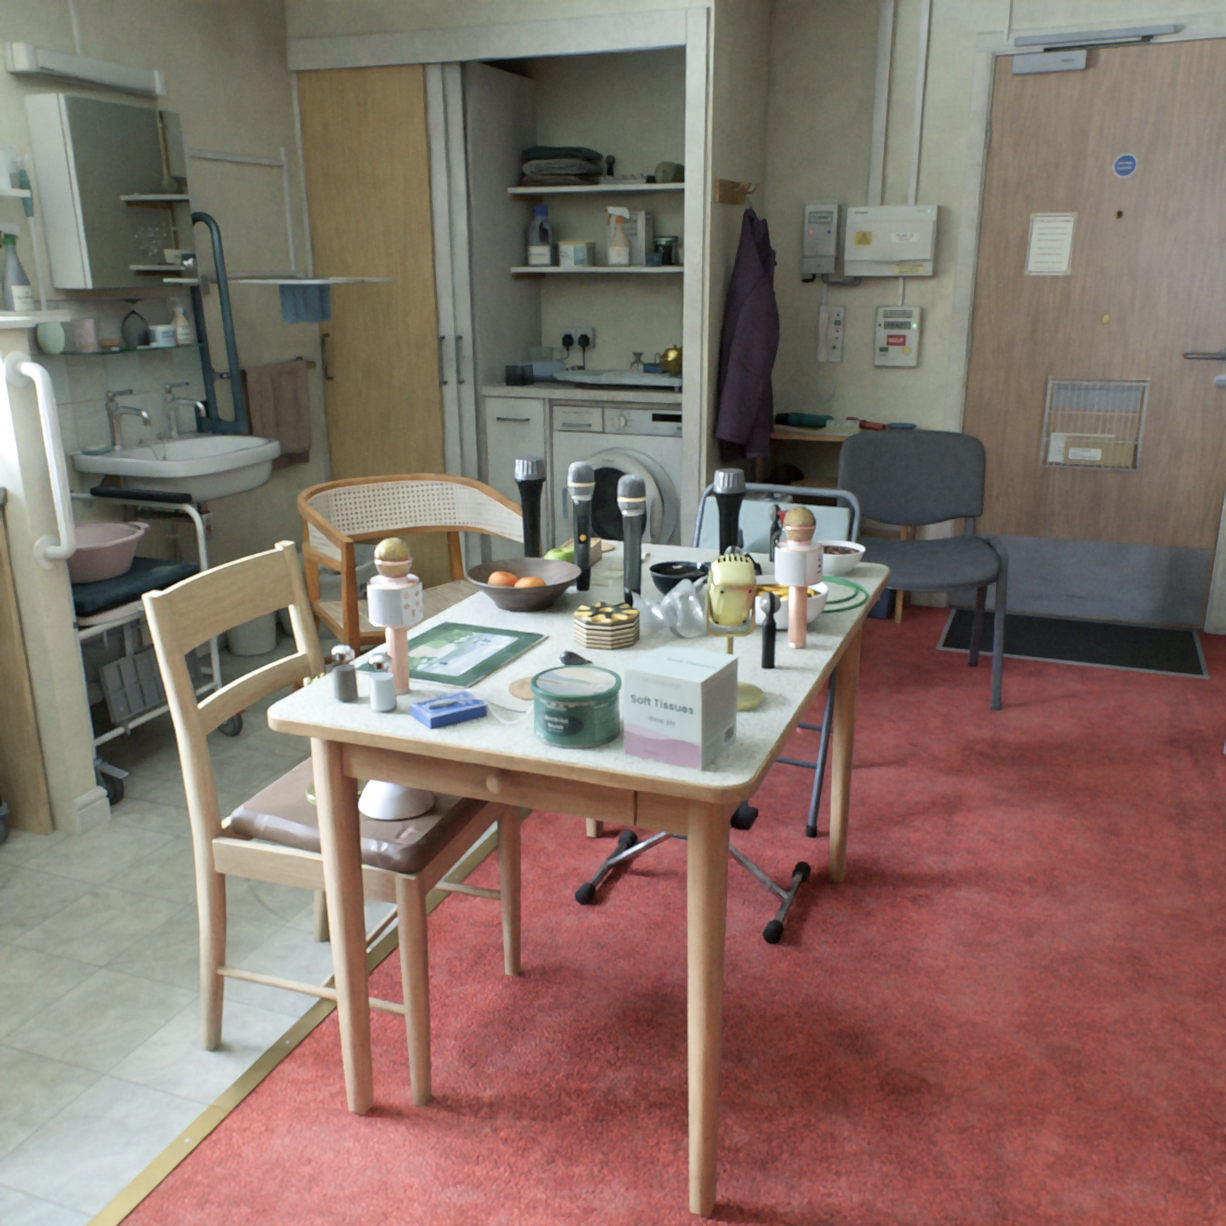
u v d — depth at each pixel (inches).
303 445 179.36
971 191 169.82
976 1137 75.75
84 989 91.49
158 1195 71.68
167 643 74.99
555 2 156.76
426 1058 77.82
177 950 96.36
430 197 171.66
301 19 170.70
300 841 76.80
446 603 134.64
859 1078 81.01
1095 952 95.49
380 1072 81.87
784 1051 83.70
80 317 141.88
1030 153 166.37
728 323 165.12
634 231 184.04
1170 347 166.63
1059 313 170.55
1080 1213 69.98
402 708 68.56
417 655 77.13
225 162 162.73
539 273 195.71
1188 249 162.62
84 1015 88.40
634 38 153.66
